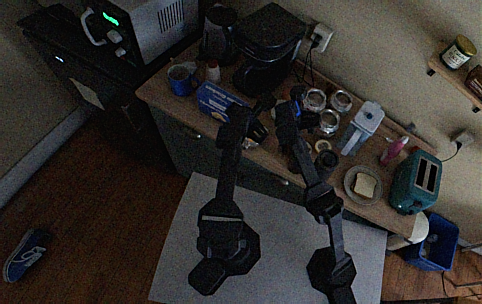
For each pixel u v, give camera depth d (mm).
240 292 733
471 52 828
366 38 918
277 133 594
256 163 876
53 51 345
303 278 914
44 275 525
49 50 339
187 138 759
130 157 898
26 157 486
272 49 671
